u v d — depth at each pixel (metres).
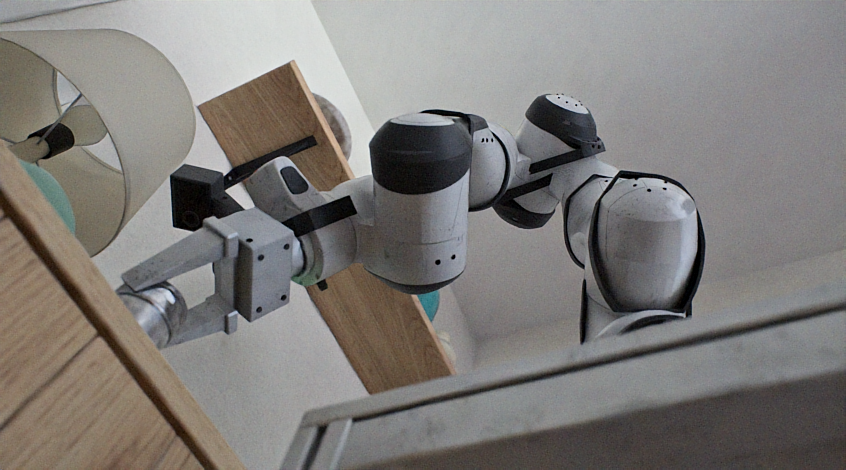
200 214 0.634
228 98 1.283
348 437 0.332
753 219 2.150
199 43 1.391
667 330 0.288
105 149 1.034
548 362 0.307
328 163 1.310
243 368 1.184
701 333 0.277
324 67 2.019
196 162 1.248
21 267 0.338
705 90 1.979
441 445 0.292
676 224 0.575
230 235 0.501
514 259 2.405
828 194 2.061
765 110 1.974
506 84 2.090
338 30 2.112
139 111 0.651
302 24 1.962
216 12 1.501
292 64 1.229
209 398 1.077
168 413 0.400
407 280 0.586
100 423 0.353
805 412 0.240
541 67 2.042
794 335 0.254
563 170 0.874
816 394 0.235
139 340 0.391
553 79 2.053
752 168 2.068
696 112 2.016
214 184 0.623
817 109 1.943
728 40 1.898
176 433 0.408
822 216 2.099
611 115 2.073
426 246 0.567
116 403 0.366
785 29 1.855
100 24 1.116
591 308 0.650
